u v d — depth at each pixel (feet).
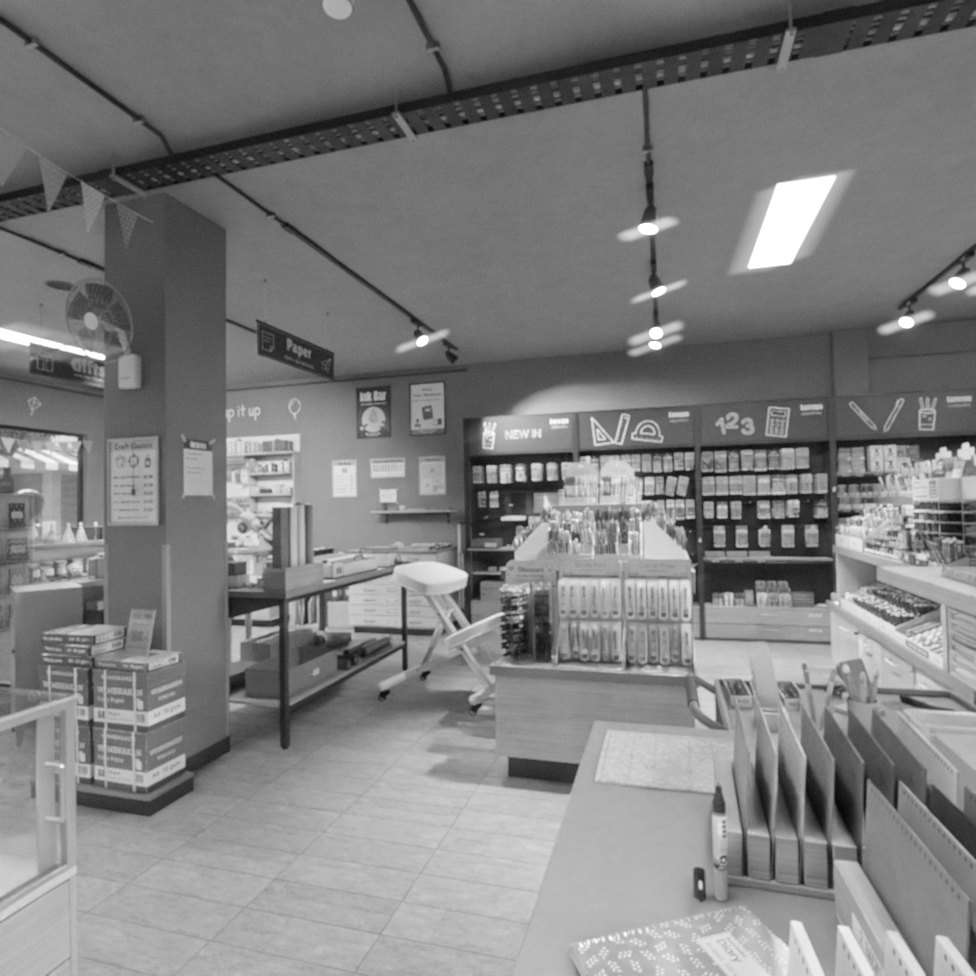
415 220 11.420
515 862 7.635
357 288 14.921
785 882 2.366
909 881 1.822
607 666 9.781
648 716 9.395
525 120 8.489
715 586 20.225
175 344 10.341
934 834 1.890
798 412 18.939
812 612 18.698
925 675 9.865
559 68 7.475
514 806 9.064
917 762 2.320
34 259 12.759
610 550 10.391
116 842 8.240
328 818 8.809
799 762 2.462
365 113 7.911
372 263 13.404
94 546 17.289
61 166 9.344
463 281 14.599
